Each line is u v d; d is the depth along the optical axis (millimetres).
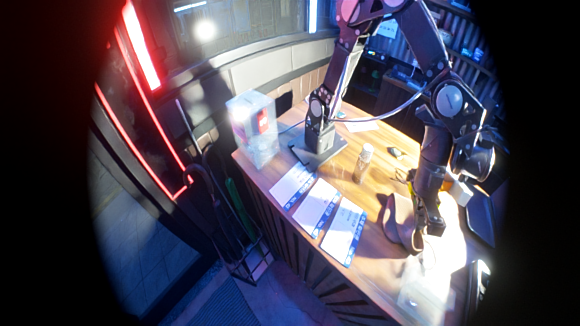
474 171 139
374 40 1365
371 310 277
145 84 290
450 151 173
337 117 570
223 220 609
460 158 150
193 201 586
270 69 670
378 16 163
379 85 1577
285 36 684
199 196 607
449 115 141
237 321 792
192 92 426
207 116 511
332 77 284
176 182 470
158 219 542
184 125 445
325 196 356
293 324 804
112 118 229
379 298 217
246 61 550
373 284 233
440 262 233
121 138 273
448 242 255
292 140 470
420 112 192
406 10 134
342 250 277
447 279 208
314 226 311
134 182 404
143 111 300
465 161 148
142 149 329
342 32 224
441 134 170
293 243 456
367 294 224
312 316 834
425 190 212
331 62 269
